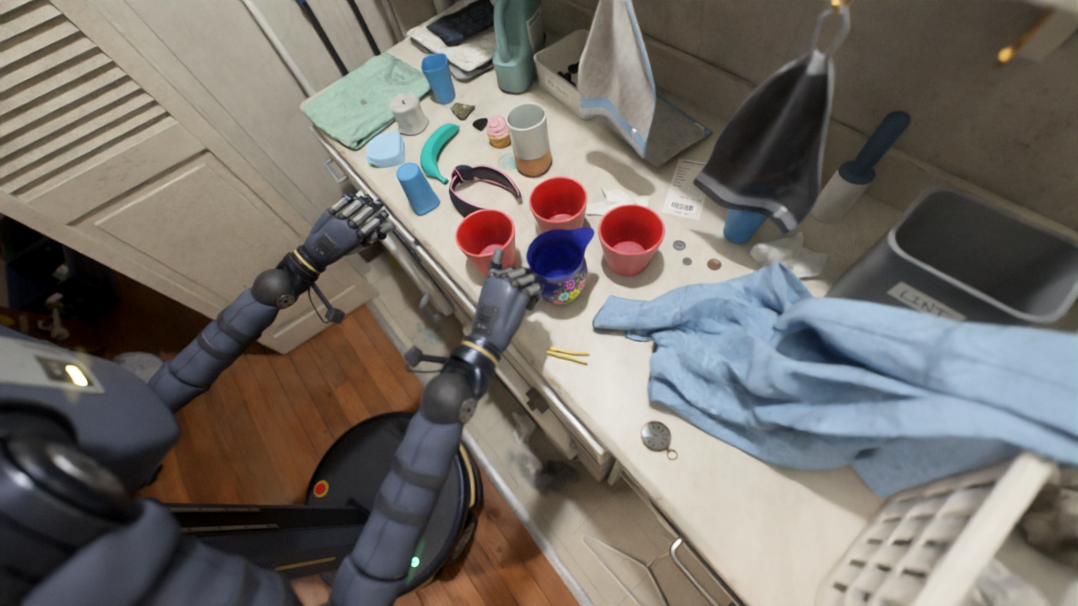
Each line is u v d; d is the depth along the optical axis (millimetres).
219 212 1243
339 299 1786
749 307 602
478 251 808
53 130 914
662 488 584
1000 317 461
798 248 710
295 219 1398
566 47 1008
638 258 668
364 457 1314
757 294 621
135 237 1161
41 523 266
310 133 1447
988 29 518
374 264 2007
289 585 426
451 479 1242
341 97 1116
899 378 411
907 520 448
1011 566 488
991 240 528
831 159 758
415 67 1159
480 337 539
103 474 331
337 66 1363
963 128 598
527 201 868
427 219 889
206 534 672
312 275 716
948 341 372
